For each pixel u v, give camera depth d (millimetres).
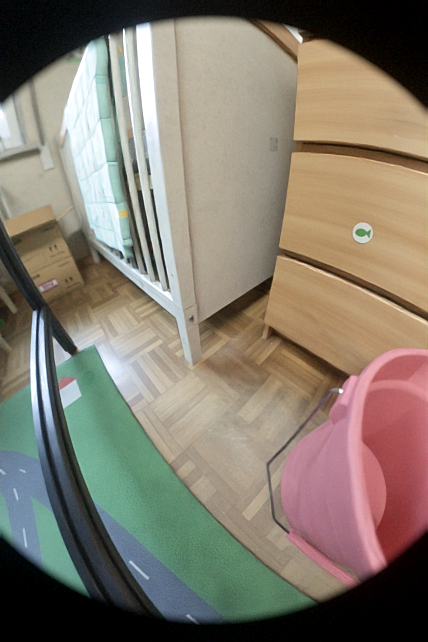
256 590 150
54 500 132
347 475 107
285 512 245
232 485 310
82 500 148
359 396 152
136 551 203
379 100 118
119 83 188
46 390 245
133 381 506
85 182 493
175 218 273
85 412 417
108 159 283
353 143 182
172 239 290
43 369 277
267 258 579
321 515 145
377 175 184
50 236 706
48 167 711
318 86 157
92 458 333
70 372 509
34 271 718
